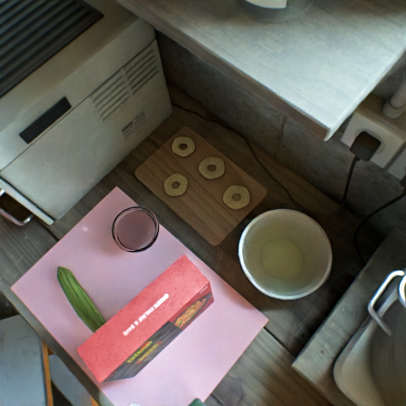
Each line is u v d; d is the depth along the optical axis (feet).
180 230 2.804
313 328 2.500
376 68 1.249
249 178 2.876
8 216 2.439
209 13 1.379
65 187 2.648
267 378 2.401
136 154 3.068
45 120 2.114
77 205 2.922
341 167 2.583
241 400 2.362
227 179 2.882
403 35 1.295
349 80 1.236
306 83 1.240
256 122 2.936
